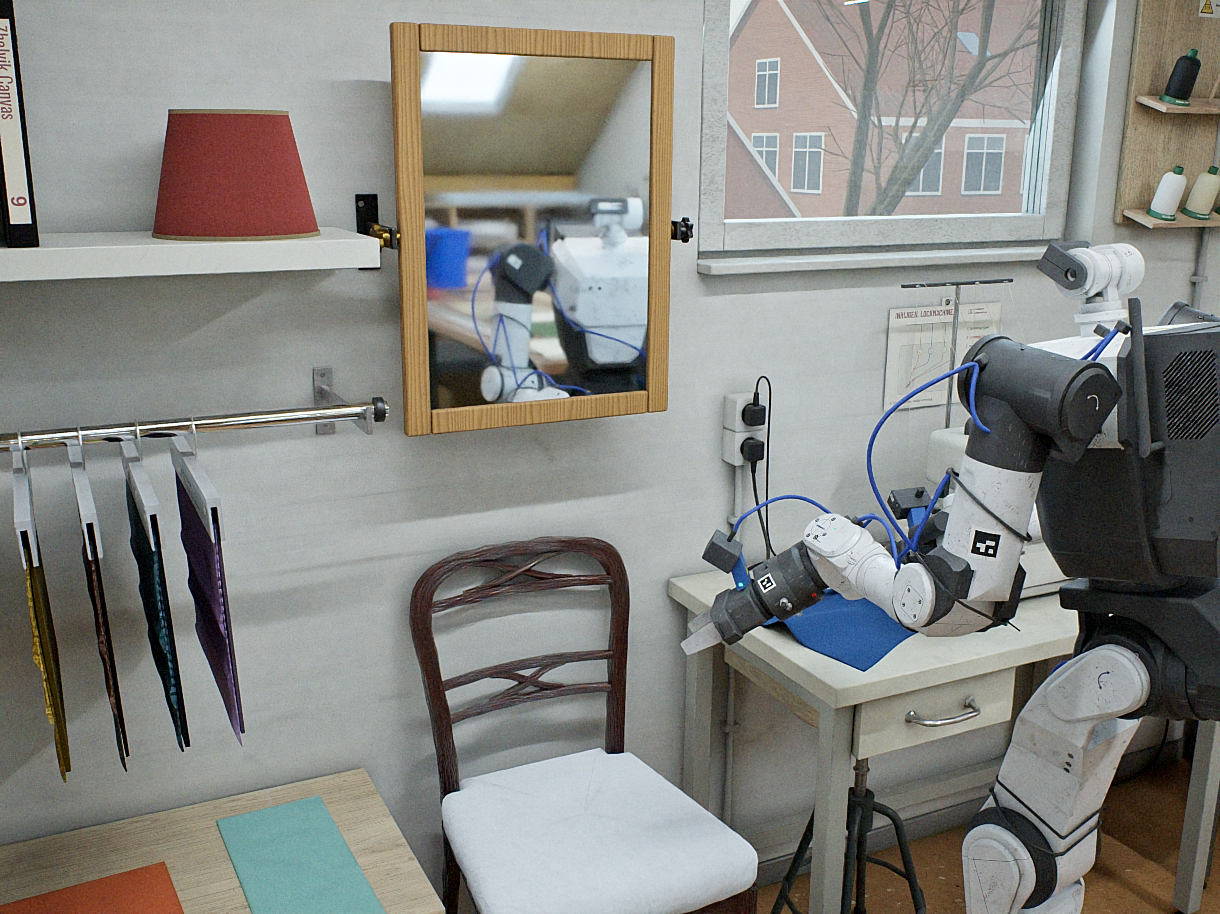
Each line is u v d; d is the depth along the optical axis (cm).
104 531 186.1
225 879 181.1
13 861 185.2
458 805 205.8
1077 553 149.0
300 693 206.6
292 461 196.6
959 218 252.7
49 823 192.8
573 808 202.7
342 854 187.6
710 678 236.3
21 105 145.5
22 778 189.3
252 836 192.2
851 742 196.5
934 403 253.7
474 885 187.6
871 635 207.2
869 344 243.3
